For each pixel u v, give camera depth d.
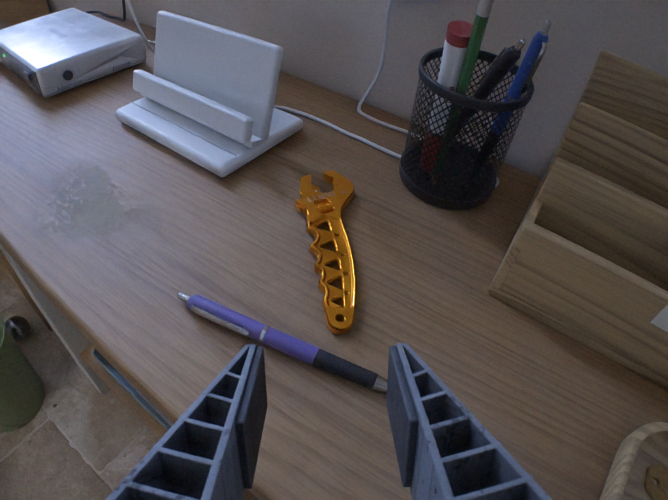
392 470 0.190
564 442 0.203
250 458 0.093
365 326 0.247
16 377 0.841
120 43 0.439
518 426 0.209
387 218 0.316
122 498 0.066
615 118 0.239
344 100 0.444
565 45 0.306
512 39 0.329
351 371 0.216
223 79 0.345
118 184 0.320
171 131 0.353
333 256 0.276
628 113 0.265
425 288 0.271
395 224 0.312
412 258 0.289
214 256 0.276
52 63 0.393
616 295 0.216
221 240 0.287
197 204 0.310
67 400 0.977
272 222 0.303
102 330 0.230
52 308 0.748
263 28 0.479
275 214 0.309
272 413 0.206
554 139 0.355
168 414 0.206
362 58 0.427
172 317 0.241
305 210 0.306
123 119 0.372
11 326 1.027
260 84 0.326
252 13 0.475
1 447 0.868
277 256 0.281
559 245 0.222
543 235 0.225
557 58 0.316
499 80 0.264
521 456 0.197
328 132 0.395
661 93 0.244
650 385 0.228
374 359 0.232
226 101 0.352
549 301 0.246
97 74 0.436
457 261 0.290
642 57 0.275
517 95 0.276
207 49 0.342
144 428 0.955
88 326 0.231
